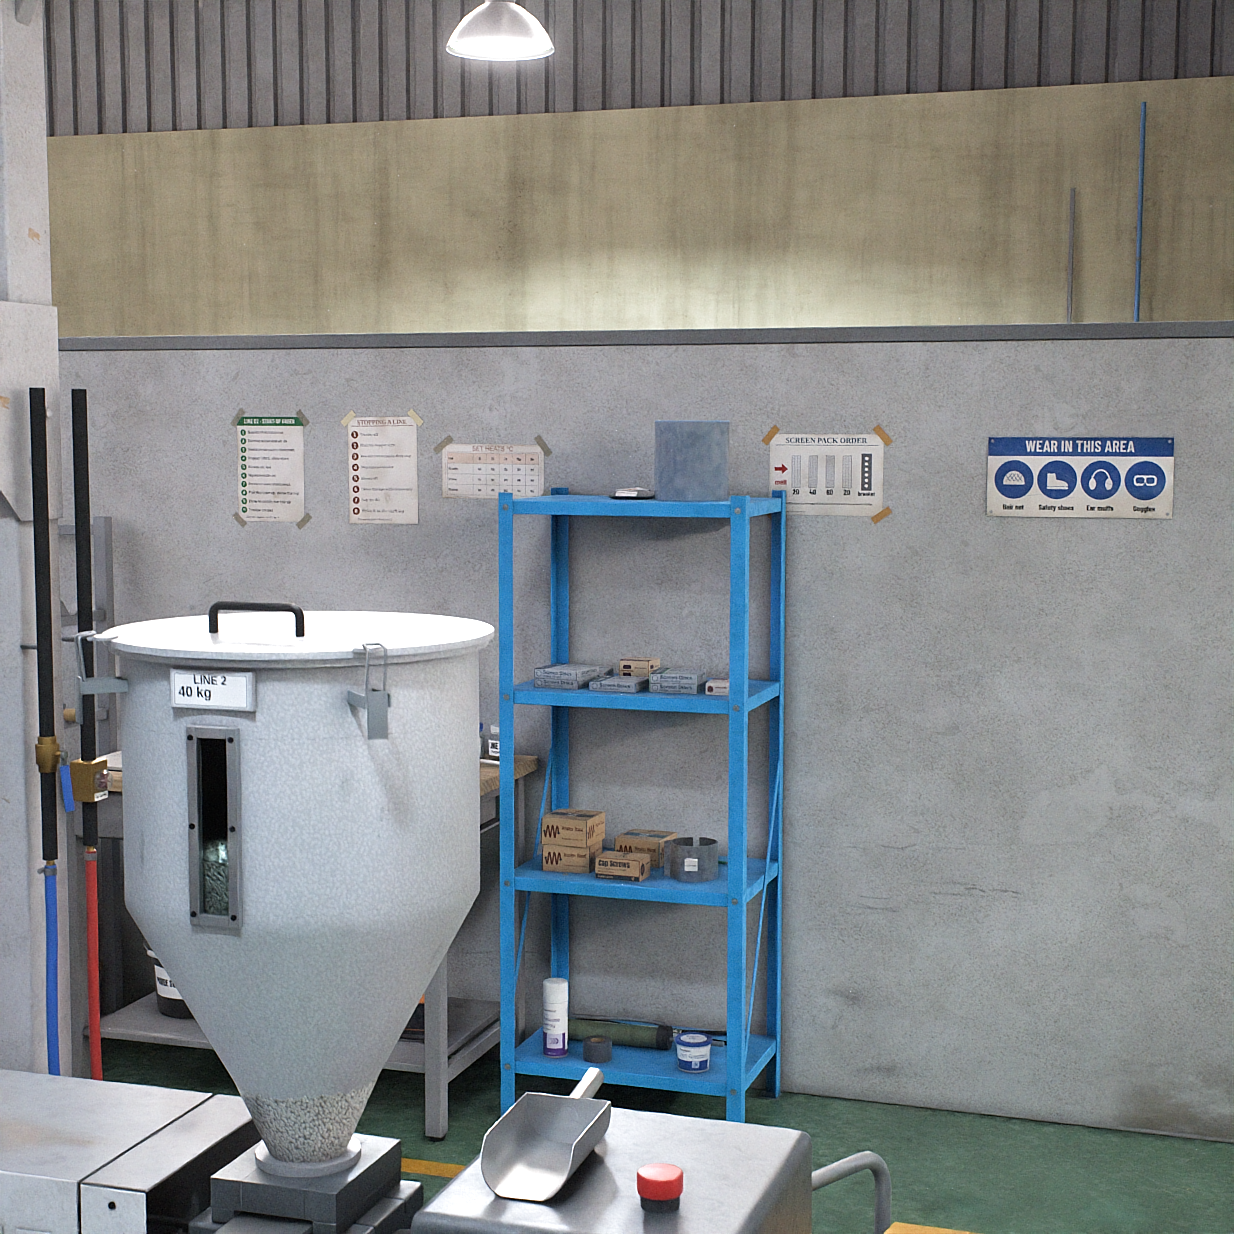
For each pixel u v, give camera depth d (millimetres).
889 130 9151
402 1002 2518
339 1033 2474
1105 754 4953
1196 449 4815
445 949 2554
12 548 3294
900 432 5038
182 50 10388
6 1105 2820
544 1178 2443
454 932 2547
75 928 5211
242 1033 2472
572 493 5334
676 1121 2651
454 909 2490
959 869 5098
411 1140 4950
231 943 2379
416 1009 5127
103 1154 2632
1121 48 8911
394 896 2407
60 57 10620
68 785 3305
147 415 5723
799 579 5158
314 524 5588
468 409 5406
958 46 9134
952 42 9141
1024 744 5015
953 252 9112
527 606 5407
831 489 5107
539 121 9681
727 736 5262
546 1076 5047
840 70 9315
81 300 10587
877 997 5200
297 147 10103
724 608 5230
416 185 9918
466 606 5464
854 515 5095
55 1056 3355
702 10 9495
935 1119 5106
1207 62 8803
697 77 9554
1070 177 8917
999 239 9041
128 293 10493
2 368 3222
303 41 10188
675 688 4925
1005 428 4954
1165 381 4822
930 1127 5048
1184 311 8818
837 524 5112
